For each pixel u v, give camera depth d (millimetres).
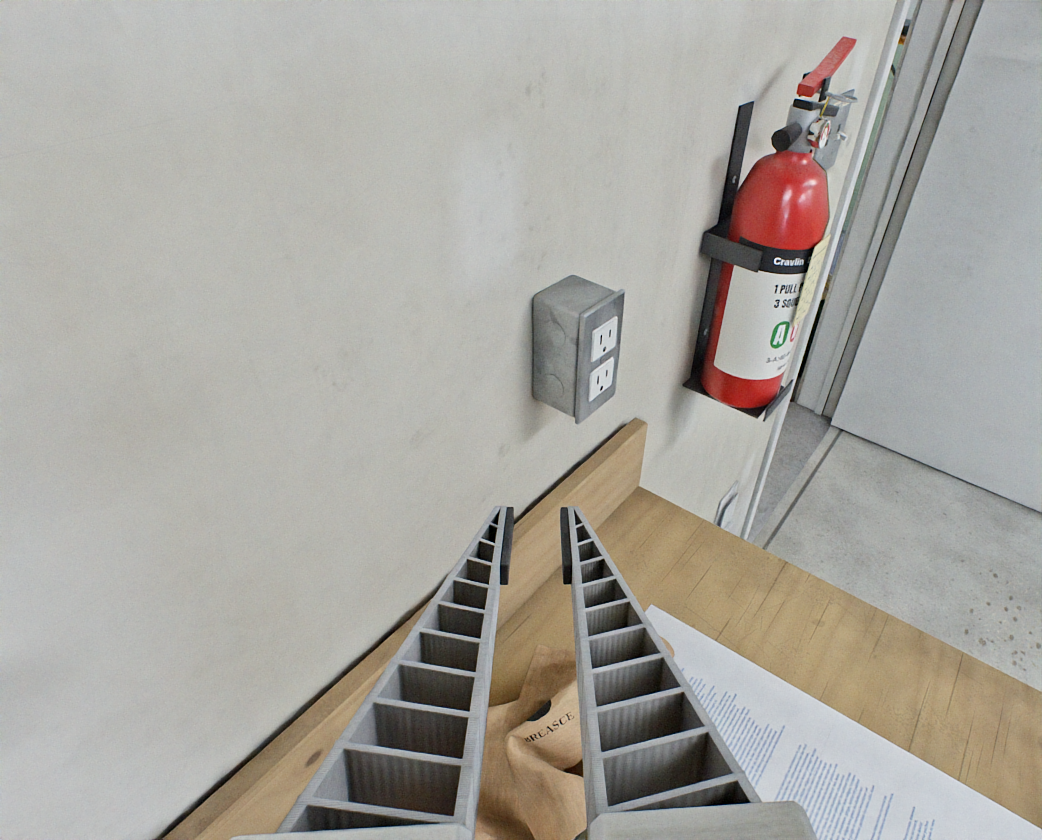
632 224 600
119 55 235
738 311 771
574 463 707
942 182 1849
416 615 537
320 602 450
